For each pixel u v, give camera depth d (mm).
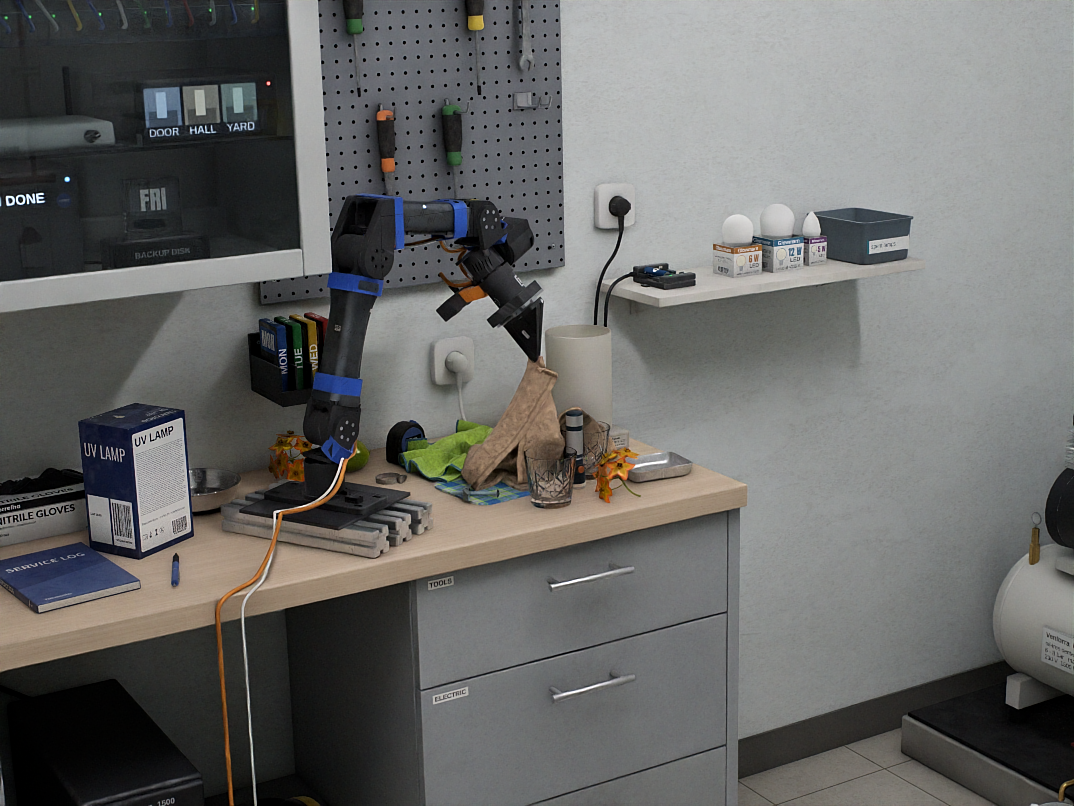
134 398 2814
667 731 2856
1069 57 3751
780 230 3266
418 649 2569
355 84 2875
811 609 3700
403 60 2911
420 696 2589
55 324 2721
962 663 3984
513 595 2637
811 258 3329
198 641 2966
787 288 3206
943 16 3540
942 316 3717
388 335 3031
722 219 3356
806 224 3328
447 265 3038
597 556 2704
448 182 3004
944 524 3856
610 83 3158
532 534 2607
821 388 3581
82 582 2389
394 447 2949
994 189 3718
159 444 2523
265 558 2443
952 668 3970
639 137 3216
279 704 3074
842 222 3343
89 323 2749
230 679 3013
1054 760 3523
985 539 3936
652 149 3237
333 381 2567
